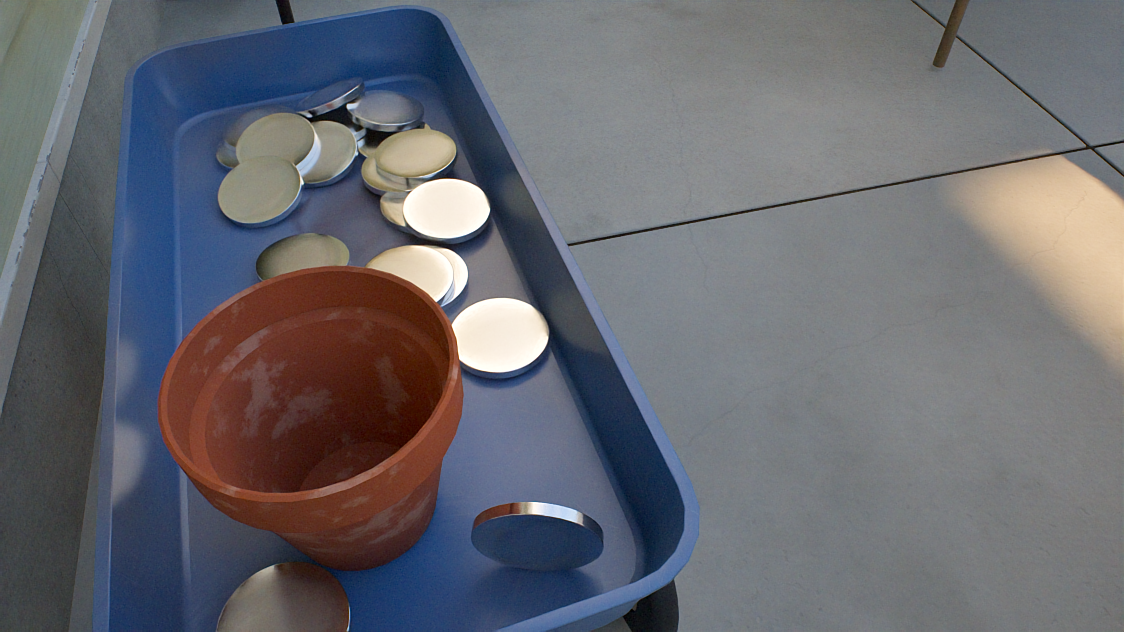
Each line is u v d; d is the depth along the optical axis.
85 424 0.969
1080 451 0.971
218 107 1.050
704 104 1.499
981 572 0.865
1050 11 1.773
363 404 0.662
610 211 1.285
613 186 1.329
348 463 0.674
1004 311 1.134
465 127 0.988
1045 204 1.300
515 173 0.817
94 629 0.489
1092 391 1.035
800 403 1.024
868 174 1.353
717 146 1.407
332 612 0.583
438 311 0.552
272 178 0.914
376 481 0.469
